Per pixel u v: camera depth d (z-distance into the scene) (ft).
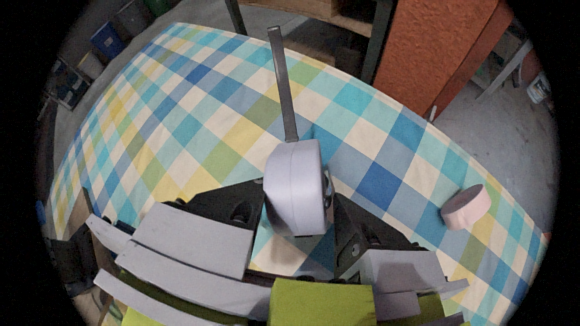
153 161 0.893
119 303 0.604
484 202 0.464
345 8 1.562
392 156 0.791
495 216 0.621
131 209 0.806
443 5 0.556
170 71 1.158
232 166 0.838
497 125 3.230
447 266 0.593
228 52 1.136
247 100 0.959
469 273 0.556
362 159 0.799
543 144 2.808
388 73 1.227
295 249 0.699
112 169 0.914
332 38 3.031
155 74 1.183
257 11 5.459
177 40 1.335
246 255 0.188
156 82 1.139
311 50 3.015
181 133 0.933
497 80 2.580
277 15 5.190
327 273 0.655
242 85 1.002
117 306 0.595
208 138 0.902
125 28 6.008
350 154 0.811
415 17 0.732
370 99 0.902
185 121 0.959
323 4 1.382
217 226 0.207
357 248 0.256
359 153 0.809
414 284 0.189
